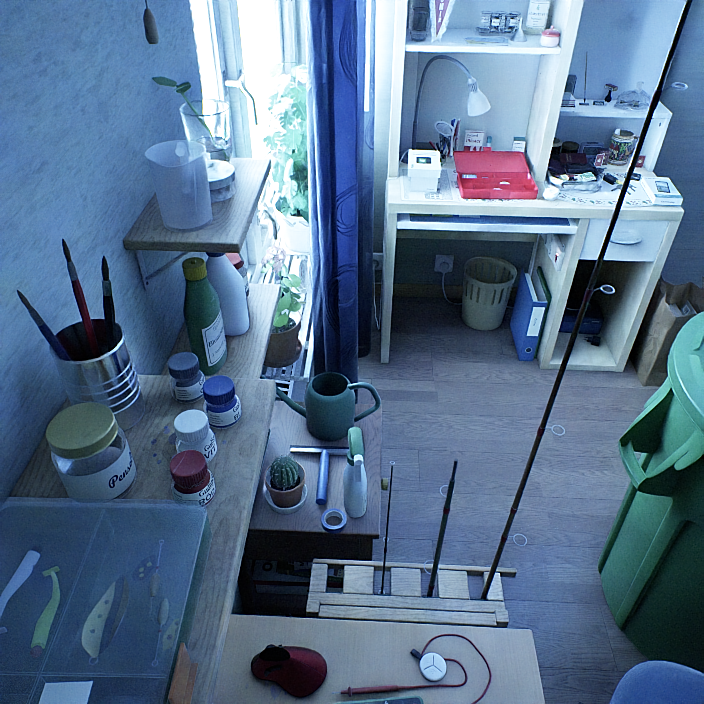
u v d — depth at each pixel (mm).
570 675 1676
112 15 751
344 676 961
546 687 1652
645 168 2443
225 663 976
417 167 2199
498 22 2146
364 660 980
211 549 523
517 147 2473
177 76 997
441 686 949
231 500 562
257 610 1429
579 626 1782
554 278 2486
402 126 2495
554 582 1888
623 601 1696
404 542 1993
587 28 2236
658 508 1496
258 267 1799
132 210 834
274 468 1167
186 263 867
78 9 667
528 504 2111
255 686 949
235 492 569
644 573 1573
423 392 2539
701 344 1416
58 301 647
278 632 1014
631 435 1480
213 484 553
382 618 1039
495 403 2491
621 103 2337
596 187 2254
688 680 1235
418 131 2522
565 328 2779
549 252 2473
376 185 2717
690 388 1306
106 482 536
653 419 1444
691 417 1281
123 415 613
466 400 2504
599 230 2227
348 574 1115
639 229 2217
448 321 2918
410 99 2426
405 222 2235
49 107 616
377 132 2567
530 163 2413
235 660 979
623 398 2519
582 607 1826
